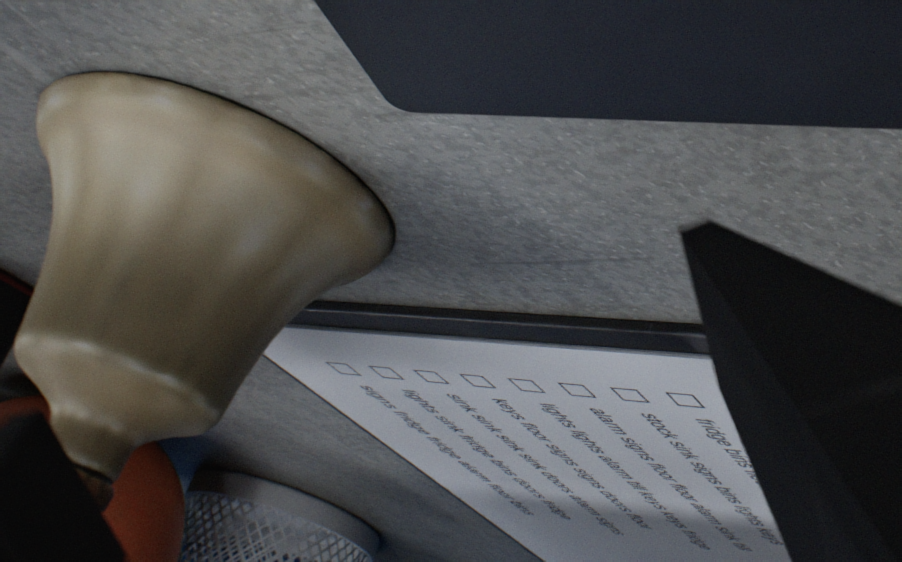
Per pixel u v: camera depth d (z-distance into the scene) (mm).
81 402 287
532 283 327
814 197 258
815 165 248
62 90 300
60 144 304
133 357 283
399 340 372
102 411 288
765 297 59
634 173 269
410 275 344
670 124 250
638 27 209
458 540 567
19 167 356
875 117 215
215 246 293
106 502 288
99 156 295
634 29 210
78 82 297
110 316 284
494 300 343
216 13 262
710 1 200
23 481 65
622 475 418
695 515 431
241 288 297
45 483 66
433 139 280
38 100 318
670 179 267
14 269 428
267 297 303
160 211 291
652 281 308
